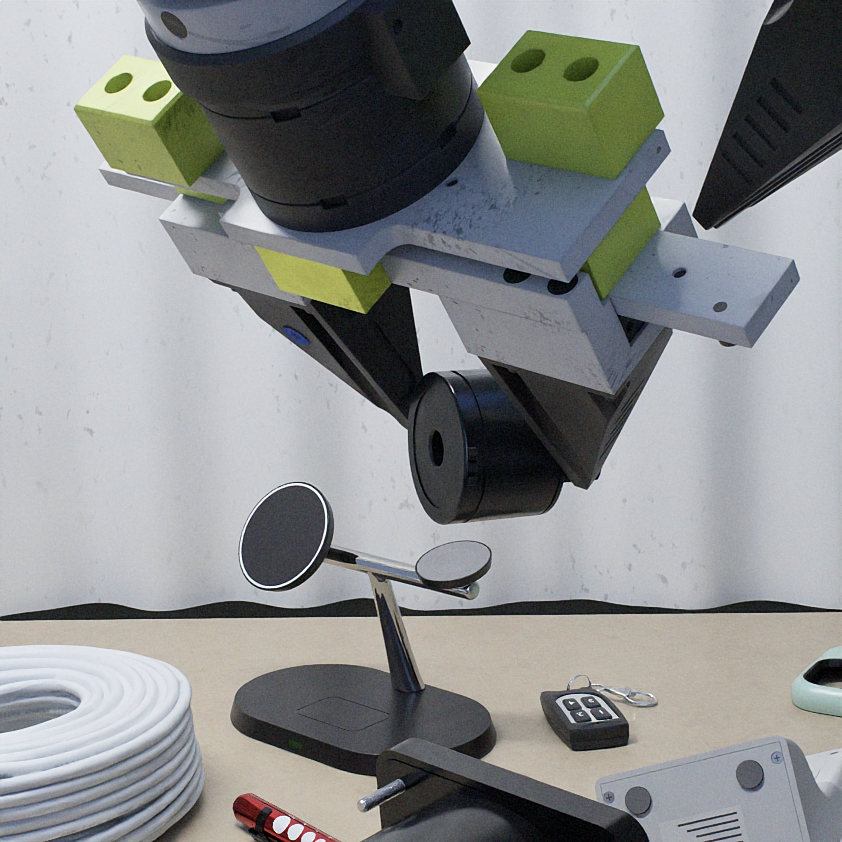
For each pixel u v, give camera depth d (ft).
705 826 2.314
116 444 3.757
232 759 3.068
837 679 3.333
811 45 1.385
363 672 3.337
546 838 2.014
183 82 1.322
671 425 3.648
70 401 3.757
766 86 1.426
